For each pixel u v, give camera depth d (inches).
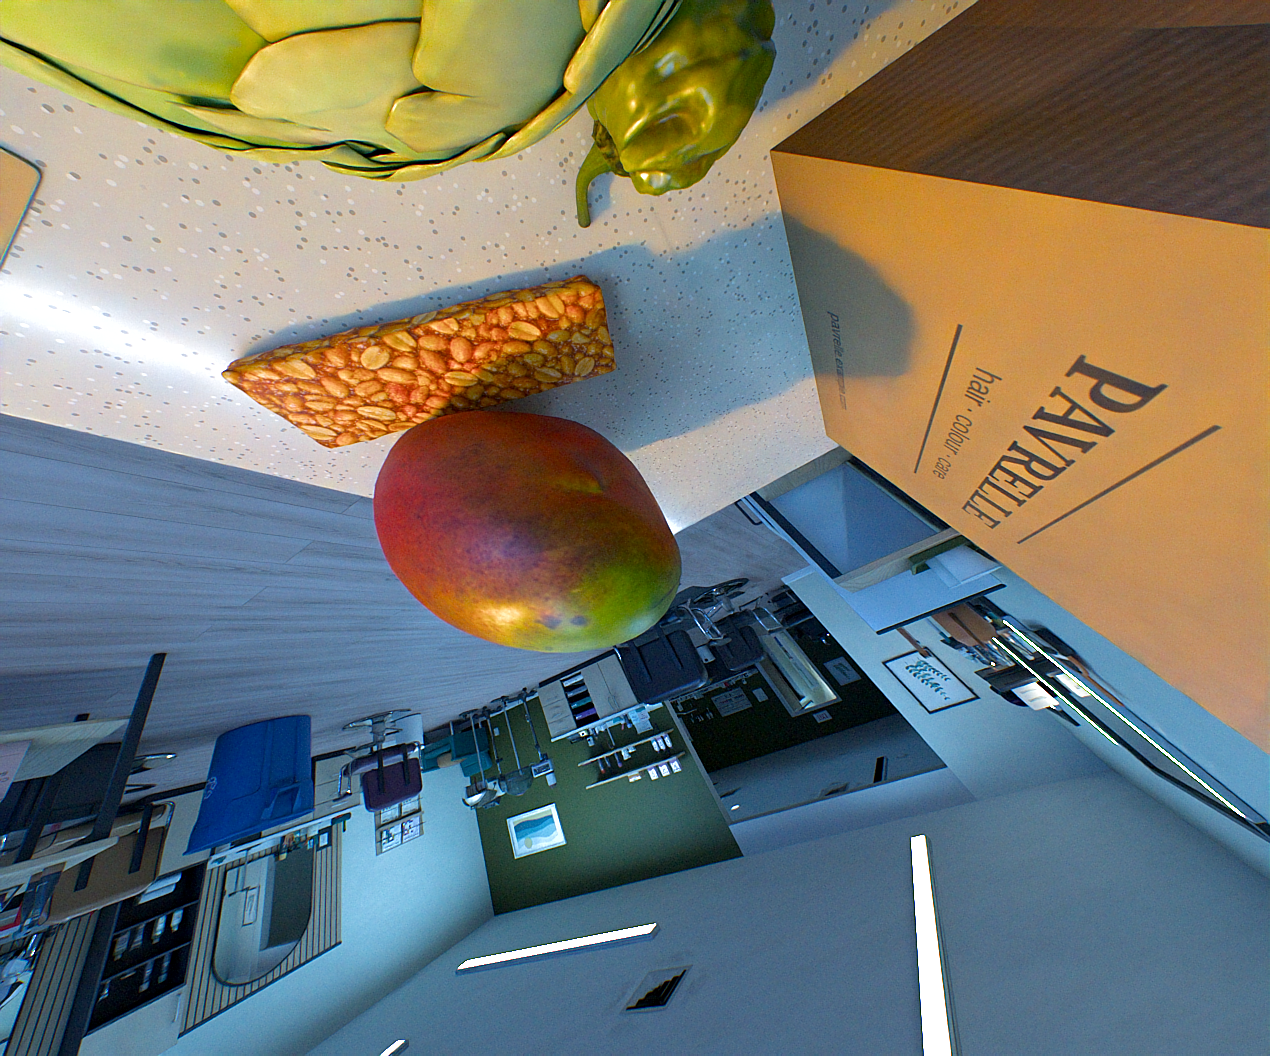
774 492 50.15
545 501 4.11
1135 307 3.02
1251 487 3.34
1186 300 2.75
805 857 136.52
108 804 50.89
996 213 3.31
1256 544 3.69
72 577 44.98
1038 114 3.35
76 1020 109.82
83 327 4.14
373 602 73.92
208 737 109.47
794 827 151.21
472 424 4.96
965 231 3.64
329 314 4.79
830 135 4.42
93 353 4.36
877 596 43.63
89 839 48.80
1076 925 73.66
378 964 159.13
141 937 123.87
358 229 4.20
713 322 6.82
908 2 4.10
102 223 3.57
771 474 12.96
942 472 7.66
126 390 4.77
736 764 334.14
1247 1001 53.42
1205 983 57.21
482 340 5.18
